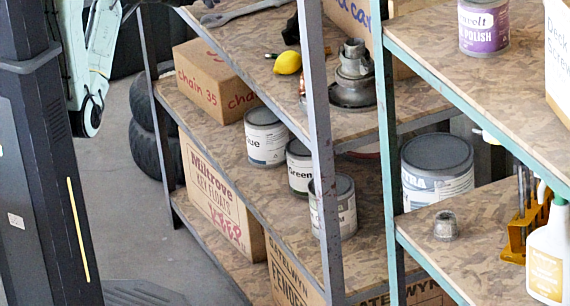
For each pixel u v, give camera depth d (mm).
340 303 3345
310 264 3455
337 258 3281
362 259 3453
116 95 5269
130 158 4897
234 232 4159
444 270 2719
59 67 3152
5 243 3391
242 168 3836
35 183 3208
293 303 3777
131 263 4392
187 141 4265
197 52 4101
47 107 3121
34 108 3104
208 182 4209
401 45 2593
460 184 3426
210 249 4216
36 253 3335
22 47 3050
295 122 3228
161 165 4424
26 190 3238
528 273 2607
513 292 2644
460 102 2433
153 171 4720
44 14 3213
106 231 4547
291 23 3516
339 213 3484
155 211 4616
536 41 2546
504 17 2488
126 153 4926
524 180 2945
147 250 4441
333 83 3326
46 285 3374
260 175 3800
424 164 3425
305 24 2973
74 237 3297
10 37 3039
